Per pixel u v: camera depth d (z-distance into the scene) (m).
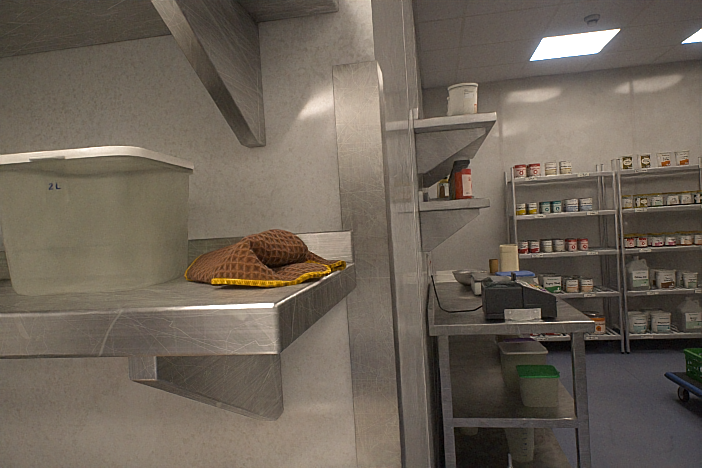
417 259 1.470
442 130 1.948
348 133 0.635
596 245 4.856
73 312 0.353
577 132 4.854
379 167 0.630
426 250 1.981
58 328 0.355
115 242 0.699
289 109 0.651
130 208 0.693
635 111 4.762
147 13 0.601
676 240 4.433
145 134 0.686
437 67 4.394
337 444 0.653
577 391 1.808
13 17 0.590
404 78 1.383
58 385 0.721
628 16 3.488
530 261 4.964
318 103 0.644
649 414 3.097
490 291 1.878
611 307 4.849
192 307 0.338
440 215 1.968
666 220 4.744
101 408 0.710
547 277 4.521
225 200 0.669
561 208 4.900
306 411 0.659
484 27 3.524
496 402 2.017
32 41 0.663
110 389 0.707
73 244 0.710
